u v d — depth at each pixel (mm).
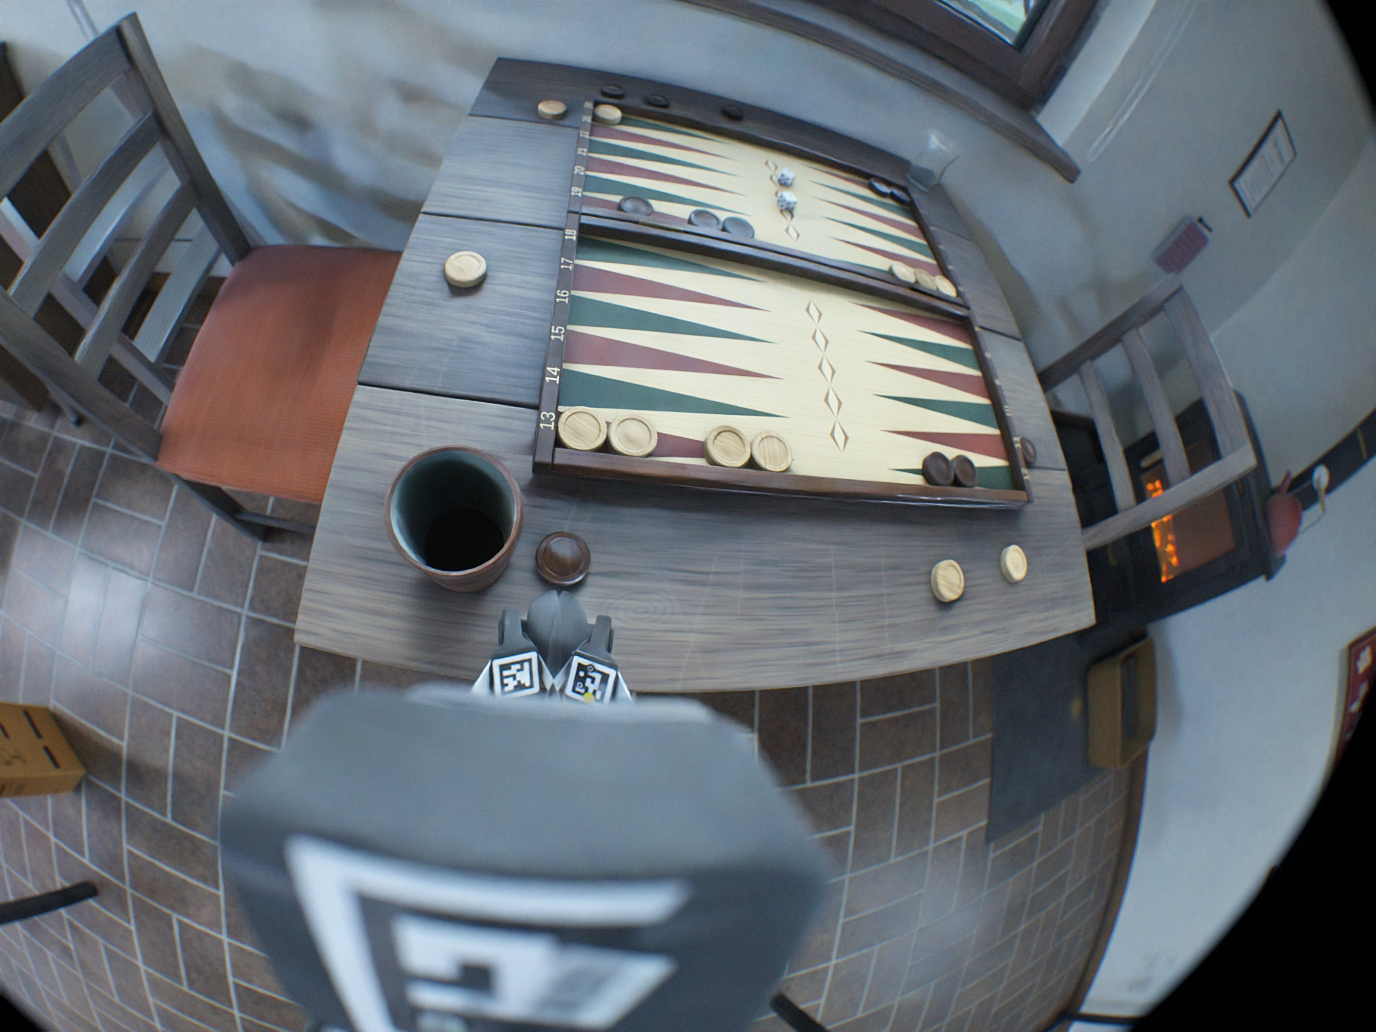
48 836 367
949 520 360
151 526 861
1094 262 812
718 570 317
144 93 405
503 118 538
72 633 679
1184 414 760
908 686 938
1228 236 548
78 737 561
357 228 995
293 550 916
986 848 689
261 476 535
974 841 706
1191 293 762
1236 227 511
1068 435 1446
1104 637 1025
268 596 858
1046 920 480
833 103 679
